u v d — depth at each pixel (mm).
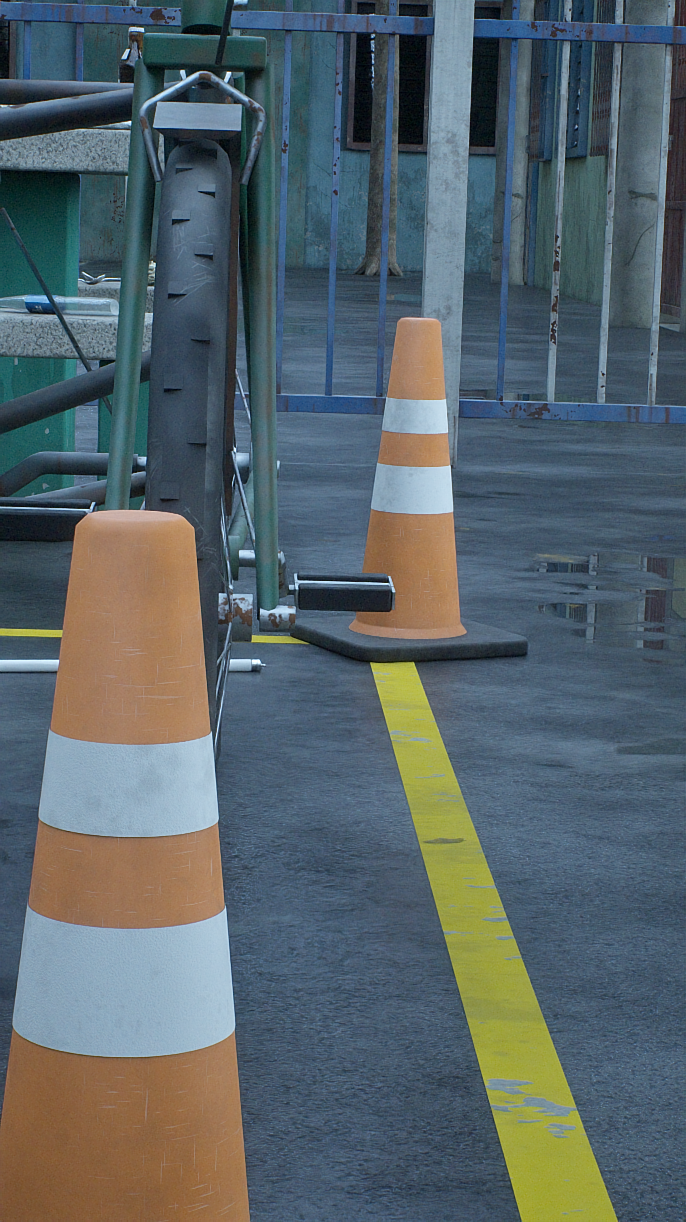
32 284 4824
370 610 2669
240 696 3454
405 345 3809
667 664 3805
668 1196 1757
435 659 3769
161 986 1384
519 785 2982
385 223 6428
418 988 2201
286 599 4296
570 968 2274
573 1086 1970
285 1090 1939
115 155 4520
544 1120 1892
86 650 1379
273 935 2344
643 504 5843
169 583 1377
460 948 2320
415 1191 1751
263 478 1948
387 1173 1781
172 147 1997
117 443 1951
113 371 2307
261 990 2181
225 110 1809
